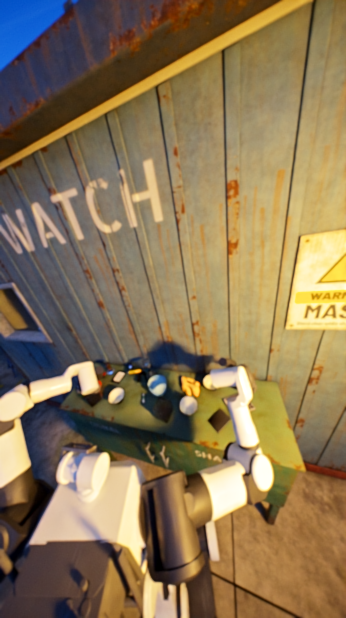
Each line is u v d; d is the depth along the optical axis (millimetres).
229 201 602
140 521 390
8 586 1117
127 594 363
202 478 446
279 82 448
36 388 591
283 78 443
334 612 854
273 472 726
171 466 1061
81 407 1065
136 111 559
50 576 323
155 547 368
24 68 489
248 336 867
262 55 434
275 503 882
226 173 567
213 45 444
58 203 797
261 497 459
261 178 552
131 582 322
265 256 662
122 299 990
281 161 519
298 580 942
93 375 735
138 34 397
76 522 388
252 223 620
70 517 398
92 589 300
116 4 384
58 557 343
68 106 548
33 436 1979
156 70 491
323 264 612
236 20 406
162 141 578
